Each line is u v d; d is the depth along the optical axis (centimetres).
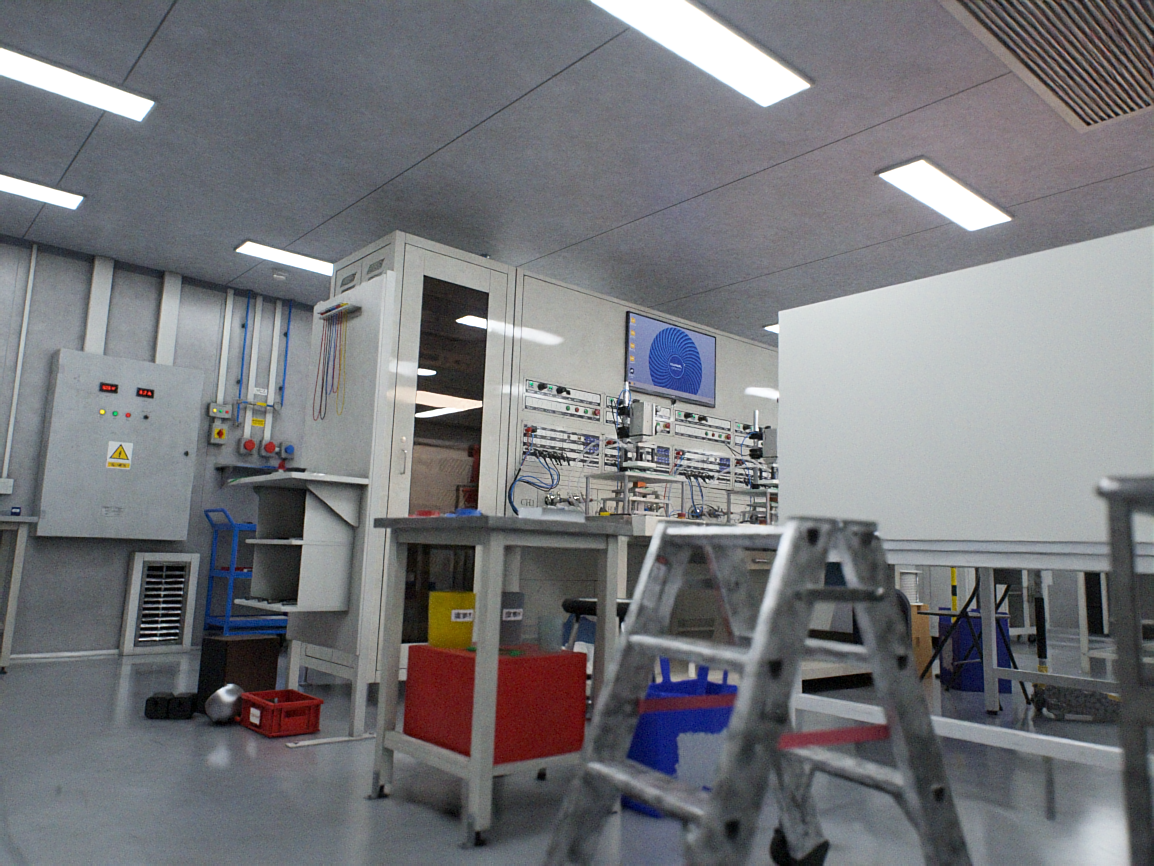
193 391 544.4
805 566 146.2
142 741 295.8
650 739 232.4
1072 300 249.3
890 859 202.5
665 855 198.9
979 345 267.8
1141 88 305.4
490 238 476.8
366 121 351.9
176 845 195.7
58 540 507.9
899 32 282.0
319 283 569.5
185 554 542.2
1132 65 292.0
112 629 522.5
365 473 321.7
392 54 304.0
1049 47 282.1
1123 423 235.7
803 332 317.7
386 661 241.7
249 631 533.2
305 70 316.4
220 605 565.0
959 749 328.9
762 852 203.5
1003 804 254.4
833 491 299.9
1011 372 259.6
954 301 275.7
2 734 301.3
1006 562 255.4
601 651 233.0
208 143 376.9
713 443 543.1
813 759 175.8
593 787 164.6
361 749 292.9
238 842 198.6
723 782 132.9
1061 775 294.1
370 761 276.8
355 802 232.0
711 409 545.1
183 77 324.7
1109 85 307.3
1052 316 252.8
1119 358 238.4
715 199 415.2
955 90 315.0
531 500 441.9
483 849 198.6
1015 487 254.6
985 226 433.3
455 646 236.7
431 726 229.1
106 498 506.8
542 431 450.6
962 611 442.7
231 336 585.1
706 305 587.8
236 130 364.0
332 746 296.0
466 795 241.8
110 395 513.0
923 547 273.8
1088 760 233.6
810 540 150.2
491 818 221.8
